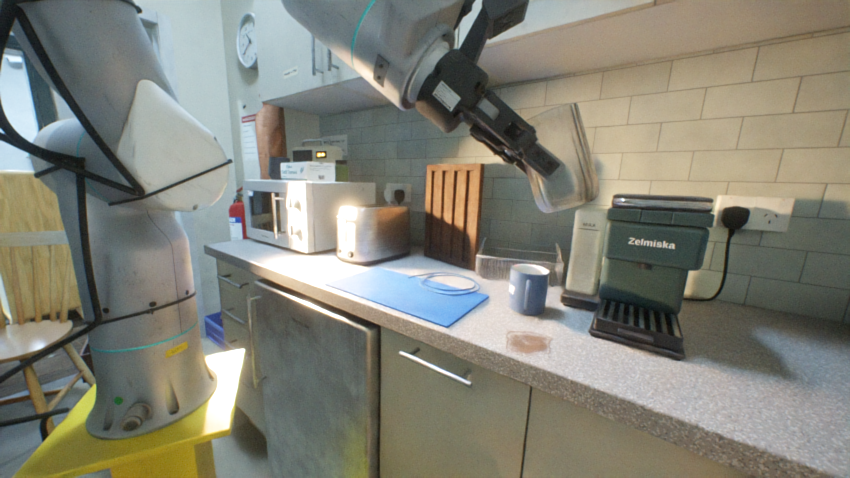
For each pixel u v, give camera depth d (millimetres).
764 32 634
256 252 1139
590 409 437
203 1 1976
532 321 629
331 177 1161
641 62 798
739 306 739
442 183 1037
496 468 594
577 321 635
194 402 460
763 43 671
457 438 641
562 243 976
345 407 802
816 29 617
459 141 1140
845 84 616
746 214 684
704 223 466
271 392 1057
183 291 446
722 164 736
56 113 2429
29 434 1381
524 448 563
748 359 510
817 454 329
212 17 2027
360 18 303
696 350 534
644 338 511
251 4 1835
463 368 607
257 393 1227
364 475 794
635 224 519
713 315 683
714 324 638
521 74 916
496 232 1103
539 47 731
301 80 1155
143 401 418
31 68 2301
